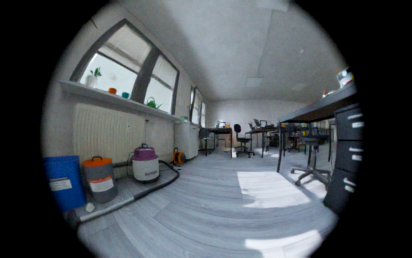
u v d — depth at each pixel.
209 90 3.159
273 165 0.944
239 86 2.667
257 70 1.625
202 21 0.552
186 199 0.480
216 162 1.462
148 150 0.653
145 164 0.584
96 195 0.155
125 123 0.633
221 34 0.812
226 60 1.531
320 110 0.209
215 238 0.175
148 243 0.100
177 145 1.570
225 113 4.047
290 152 1.455
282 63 1.011
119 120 0.560
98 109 0.334
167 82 1.374
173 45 1.055
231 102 3.945
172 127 1.599
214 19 0.500
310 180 0.276
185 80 2.029
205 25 0.637
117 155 0.531
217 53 1.336
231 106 3.941
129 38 0.357
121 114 0.576
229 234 0.186
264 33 0.510
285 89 1.998
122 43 0.321
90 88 0.192
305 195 0.190
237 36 0.790
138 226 0.167
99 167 0.231
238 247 0.107
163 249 0.095
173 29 0.665
